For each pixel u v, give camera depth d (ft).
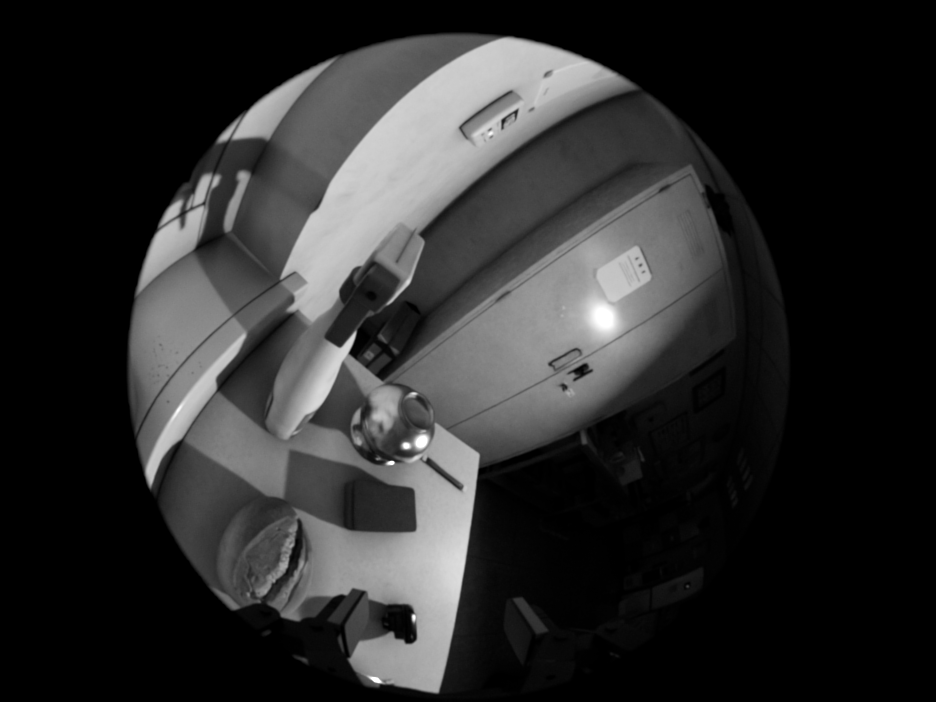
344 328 0.434
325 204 0.562
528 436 4.423
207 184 0.273
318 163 0.440
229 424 0.662
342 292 0.508
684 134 1.457
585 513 8.194
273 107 0.232
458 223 3.789
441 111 0.505
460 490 1.408
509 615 0.242
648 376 3.175
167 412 0.269
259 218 0.538
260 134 0.300
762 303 2.220
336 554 0.730
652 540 10.323
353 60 0.208
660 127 1.674
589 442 4.102
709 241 1.711
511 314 2.980
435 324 3.940
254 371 0.837
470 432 4.573
